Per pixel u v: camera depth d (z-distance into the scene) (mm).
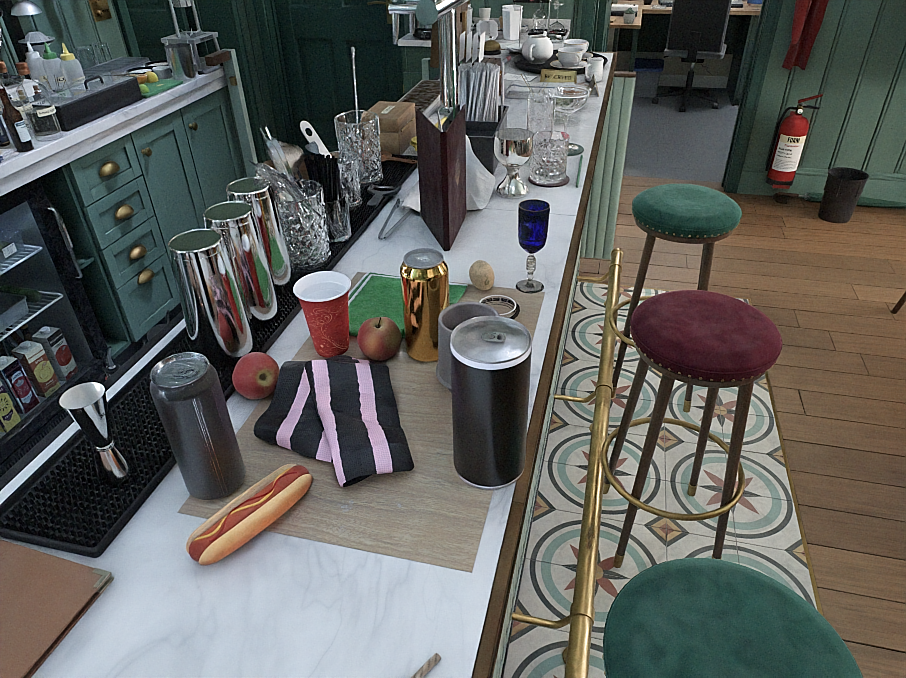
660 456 2213
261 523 680
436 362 936
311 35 4238
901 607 1741
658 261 3334
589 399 2251
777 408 2399
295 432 790
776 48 3556
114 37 3195
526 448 791
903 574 1823
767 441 2261
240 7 4143
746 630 901
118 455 738
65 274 2274
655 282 3163
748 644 885
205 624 611
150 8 4144
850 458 2188
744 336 1471
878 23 3383
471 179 1381
